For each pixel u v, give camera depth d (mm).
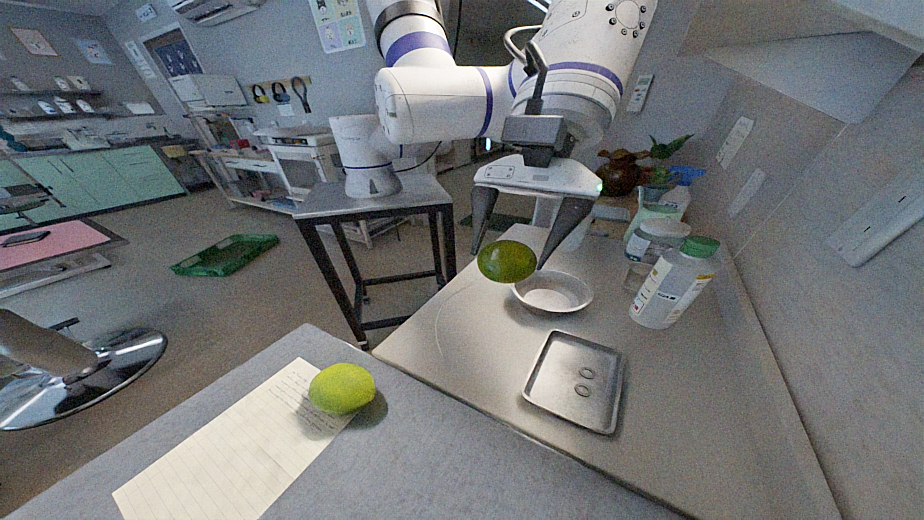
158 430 282
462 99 322
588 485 227
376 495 227
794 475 233
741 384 340
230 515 219
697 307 468
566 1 247
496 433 265
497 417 324
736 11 201
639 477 265
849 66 318
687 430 299
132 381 1188
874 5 115
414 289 1698
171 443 270
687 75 1161
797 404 282
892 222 253
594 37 231
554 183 262
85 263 2195
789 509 227
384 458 250
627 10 232
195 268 1887
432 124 332
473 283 556
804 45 324
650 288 398
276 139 1959
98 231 1098
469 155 4873
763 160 570
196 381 1180
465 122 344
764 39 325
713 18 218
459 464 244
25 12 2762
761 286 415
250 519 217
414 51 319
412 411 288
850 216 308
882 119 317
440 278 1478
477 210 293
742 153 699
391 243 2276
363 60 1851
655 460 276
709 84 1146
